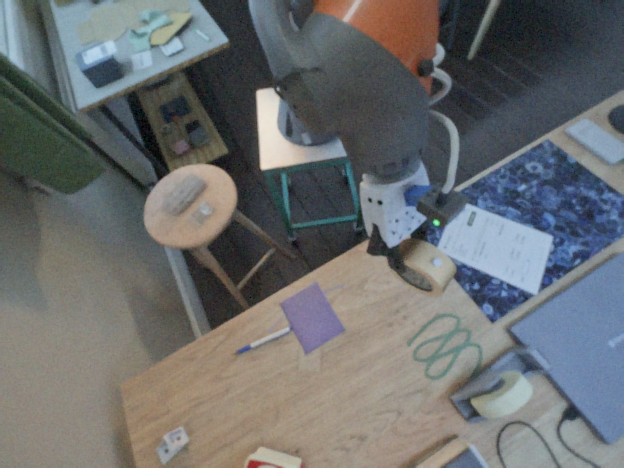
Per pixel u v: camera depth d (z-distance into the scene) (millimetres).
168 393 585
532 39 1948
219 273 1064
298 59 249
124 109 1716
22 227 652
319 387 559
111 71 1007
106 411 603
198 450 538
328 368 571
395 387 545
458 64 1927
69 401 539
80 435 525
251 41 2302
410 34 238
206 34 1097
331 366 572
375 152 309
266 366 586
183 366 604
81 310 686
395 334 584
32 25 1324
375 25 230
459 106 1773
